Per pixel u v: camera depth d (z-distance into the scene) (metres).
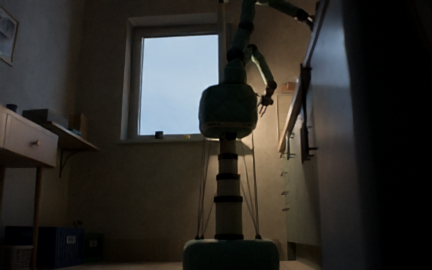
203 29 3.917
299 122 2.238
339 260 1.087
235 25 3.697
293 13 2.517
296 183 2.461
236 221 2.344
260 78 3.553
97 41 3.779
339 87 1.047
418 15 0.849
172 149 3.466
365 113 0.919
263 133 3.434
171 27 3.976
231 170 2.427
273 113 3.468
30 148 2.127
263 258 2.164
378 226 0.857
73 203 3.424
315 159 1.722
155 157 3.461
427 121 0.880
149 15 3.798
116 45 3.751
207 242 2.170
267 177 3.342
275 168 3.354
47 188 3.085
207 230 3.280
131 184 3.422
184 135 3.569
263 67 2.930
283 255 3.183
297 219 2.442
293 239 2.694
